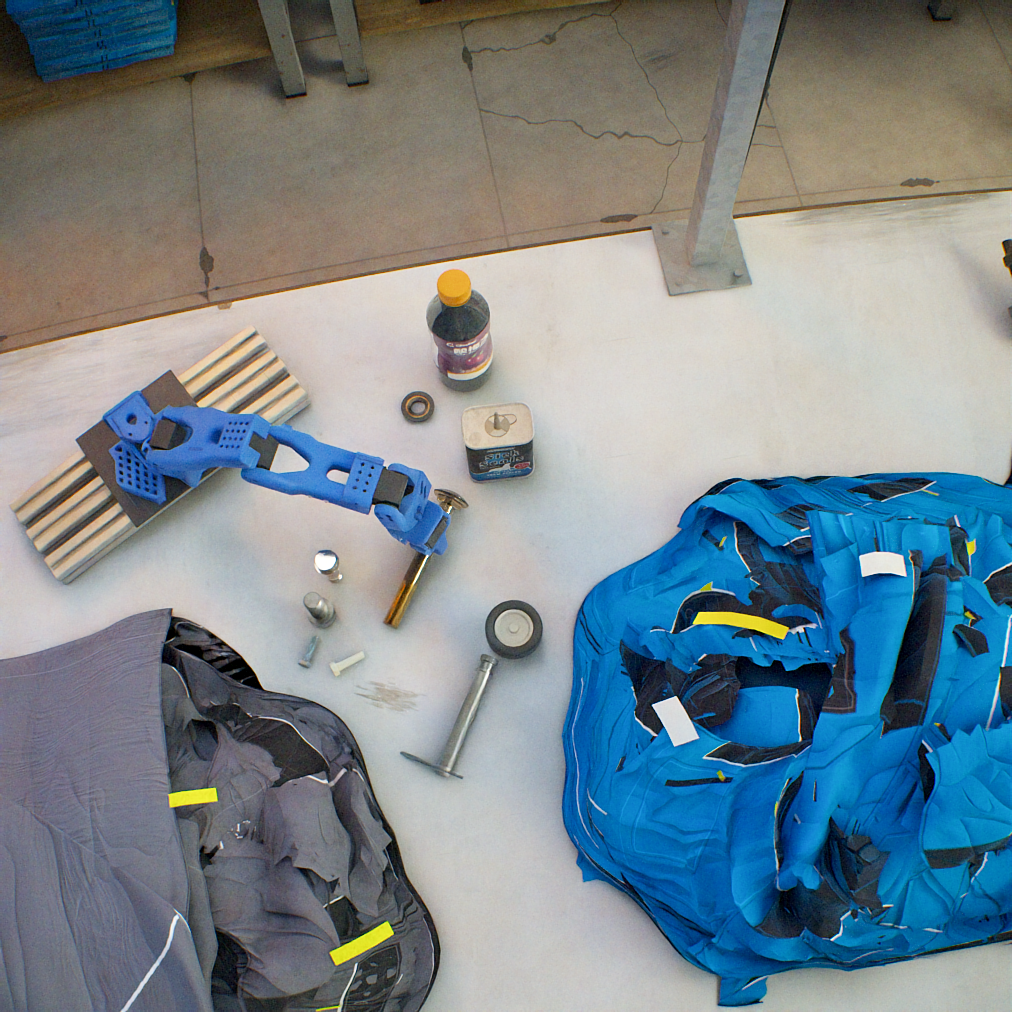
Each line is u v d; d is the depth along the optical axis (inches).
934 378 55.00
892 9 91.80
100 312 87.90
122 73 85.57
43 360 56.95
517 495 54.45
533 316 56.34
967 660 45.74
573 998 49.66
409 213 88.59
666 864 48.82
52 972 43.89
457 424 55.30
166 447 48.61
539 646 52.94
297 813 47.85
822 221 56.99
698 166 88.66
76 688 50.68
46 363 56.91
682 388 55.29
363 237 88.29
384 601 53.63
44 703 50.70
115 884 45.11
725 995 49.33
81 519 53.93
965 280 56.08
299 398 54.62
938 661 44.99
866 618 45.21
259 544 54.43
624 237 57.11
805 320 55.84
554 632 53.05
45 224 89.93
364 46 92.35
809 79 90.26
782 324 55.83
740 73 42.03
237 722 51.30
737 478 52.90
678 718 46.09
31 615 54.14
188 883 45.16
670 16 92.03
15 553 54.83
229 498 54.96
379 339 56.39
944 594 45.55
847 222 56.94
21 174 91.16
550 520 54.14
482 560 53.86
